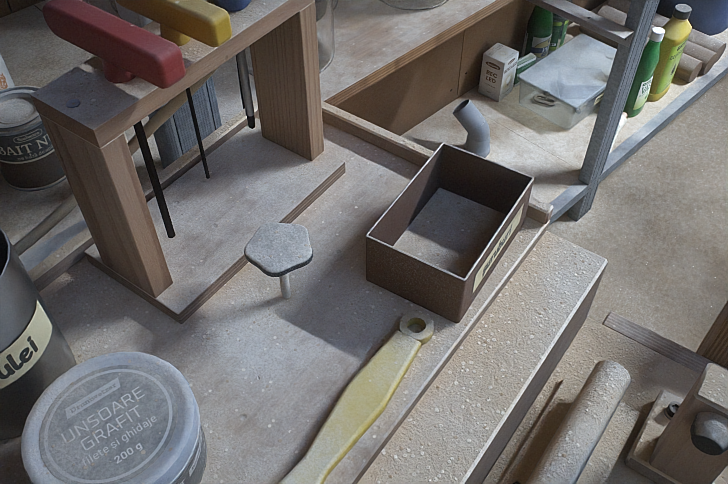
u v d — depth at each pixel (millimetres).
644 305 1559
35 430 359
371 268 469
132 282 464
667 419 485
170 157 686
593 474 470
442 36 899
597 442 454
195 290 462
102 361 385
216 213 508
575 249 515
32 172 692
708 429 390
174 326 458
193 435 361
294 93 503
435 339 451
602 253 1659
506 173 493
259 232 442
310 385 429
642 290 1587
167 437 356
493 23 1775
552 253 513
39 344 384
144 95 373
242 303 470
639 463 468
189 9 374
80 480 342
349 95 830
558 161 1690
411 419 427
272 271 422
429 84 1720
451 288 436
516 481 461
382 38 884
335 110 581
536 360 454
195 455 374
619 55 1392
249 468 395
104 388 375
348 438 395
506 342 463
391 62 853
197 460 378
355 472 393
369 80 841
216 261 478
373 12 923
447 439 419
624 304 1562
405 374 434
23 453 350
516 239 506
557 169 1672
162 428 359
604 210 1750
